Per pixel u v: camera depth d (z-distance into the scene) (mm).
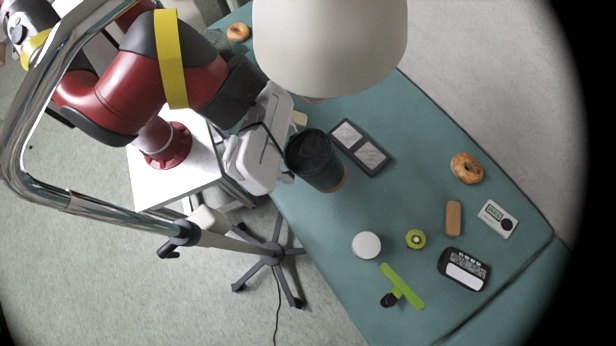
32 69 157
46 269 1593
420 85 959
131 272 1489
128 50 316
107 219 296
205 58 342
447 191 769
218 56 368
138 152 1093
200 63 339
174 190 1001
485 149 840
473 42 661
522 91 607
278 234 1296
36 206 1786
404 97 902
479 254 691
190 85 347
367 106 915
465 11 627
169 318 1362
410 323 667
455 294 669
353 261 751
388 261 734
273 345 1235
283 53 288
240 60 375
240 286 1257
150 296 1421
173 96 352
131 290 1451
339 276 744
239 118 388
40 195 216
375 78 302
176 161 1033
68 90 351
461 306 655
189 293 1393
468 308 650
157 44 312
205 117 391
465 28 658
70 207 247
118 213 310
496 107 711
